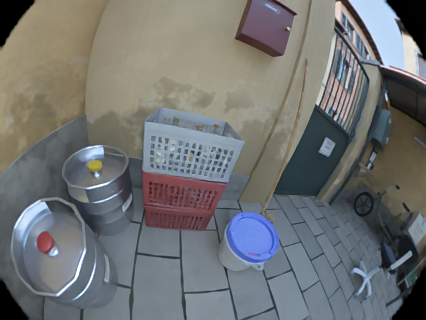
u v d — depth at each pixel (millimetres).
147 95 673
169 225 768
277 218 1137
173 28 482
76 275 151
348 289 402
